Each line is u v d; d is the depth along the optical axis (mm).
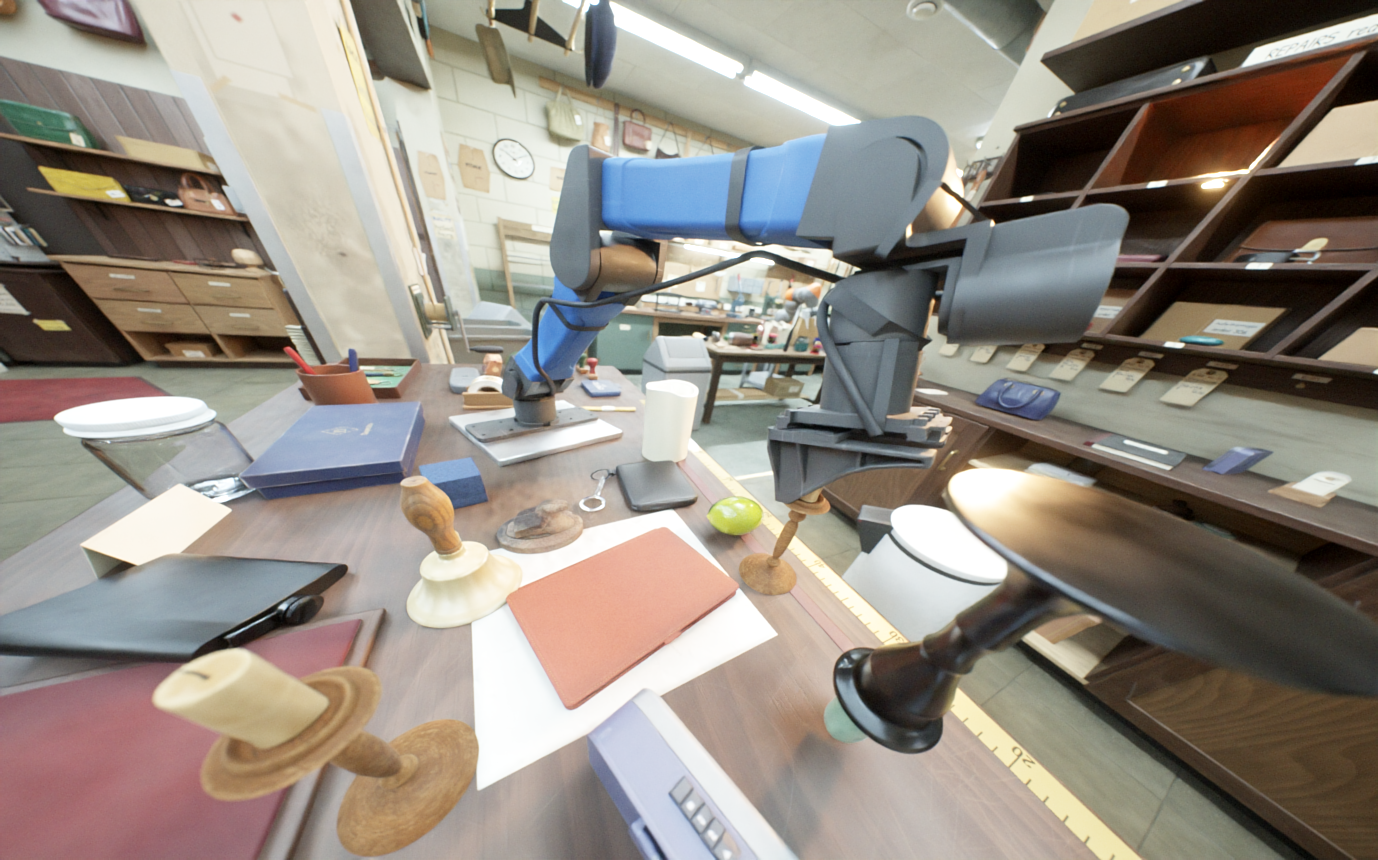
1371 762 663
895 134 156
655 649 265
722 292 4272
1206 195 862
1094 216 141
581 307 339
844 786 205
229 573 264
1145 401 1084
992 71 2012
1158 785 871
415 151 2212
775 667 266
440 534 240
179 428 305
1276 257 761
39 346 2203
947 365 1566
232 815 160
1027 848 190
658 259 342
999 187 1146
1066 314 152
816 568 370
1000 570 810
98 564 262
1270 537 927
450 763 188
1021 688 1062
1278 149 719
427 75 2081
